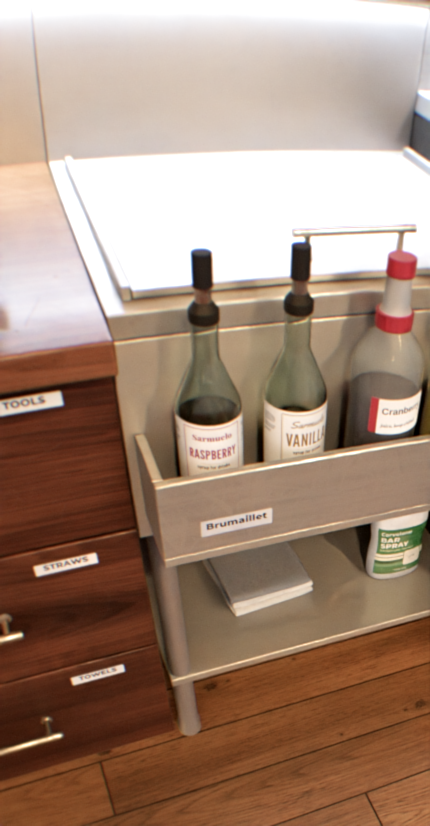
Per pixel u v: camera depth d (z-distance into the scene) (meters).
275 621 1.300
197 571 1.347
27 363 0.645
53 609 0.915
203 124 1.035
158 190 0.928
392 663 1.507
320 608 1.336
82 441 0.767
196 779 1.269
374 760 1.353
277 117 1.076
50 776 1.225
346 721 1.399
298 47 1.009
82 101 0.934
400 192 1.046
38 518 0.809
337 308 0.816
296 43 1.004
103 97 0.943
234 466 0.819
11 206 0.854
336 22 1.004
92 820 1.187
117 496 0.840
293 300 0.727
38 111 0.916
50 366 0.658
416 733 1.406
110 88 0.938
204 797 1.250
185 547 0.840
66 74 0.898
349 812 1.277
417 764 1.362
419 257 0.874
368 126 1.150
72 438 0.759
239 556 1.331
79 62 0.894
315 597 1.351
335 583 1.382
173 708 1.354
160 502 0.777
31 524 0.810
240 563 1.320
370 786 1.317
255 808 1.253
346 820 1.267
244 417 0.868
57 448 0.758
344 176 1.060
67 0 0.829
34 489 0.780
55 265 0.758
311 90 1.067
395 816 1.287
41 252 0.776
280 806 1.263
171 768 1.274
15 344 0.646
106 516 0.852
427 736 1.406
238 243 0.828
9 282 0.722
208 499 0.805
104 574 0.914
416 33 1.065
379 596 1.379
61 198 0.890
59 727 1.082
